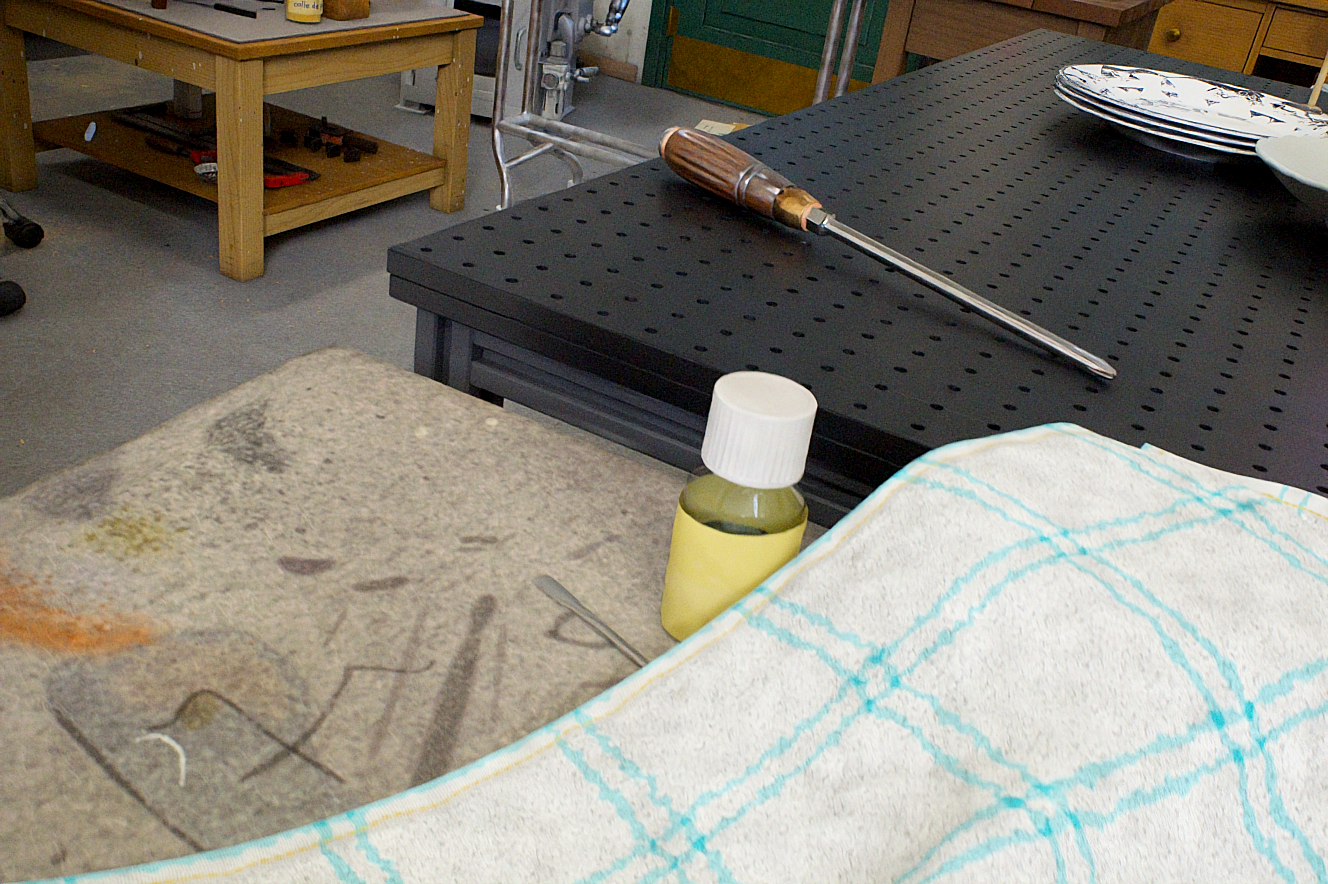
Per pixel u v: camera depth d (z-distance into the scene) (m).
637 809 0.281
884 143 0.940
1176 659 0.274
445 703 0.335
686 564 0.360
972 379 0.561
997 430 0.522
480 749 0.322
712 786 0.281
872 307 0.624
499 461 0.447
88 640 0.336
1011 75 1.290
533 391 0.598
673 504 0.438
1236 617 0.289
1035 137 1.038
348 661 0.344
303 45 2.347
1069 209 0.849
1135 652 0.275
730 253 0.665
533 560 0.400
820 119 0.979
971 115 1.079
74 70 3.586
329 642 0.350
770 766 0.281
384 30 2.531
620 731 0.306
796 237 0.706
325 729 0.320
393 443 0.449
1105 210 0.860
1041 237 0.779
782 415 0.337
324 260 2.598
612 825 0.279
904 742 0.273
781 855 0.261
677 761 0.291
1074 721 0.259
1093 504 0.328
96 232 2.551
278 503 0.408
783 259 0.669
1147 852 0.245
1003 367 0.579
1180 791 0.256
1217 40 3.064
